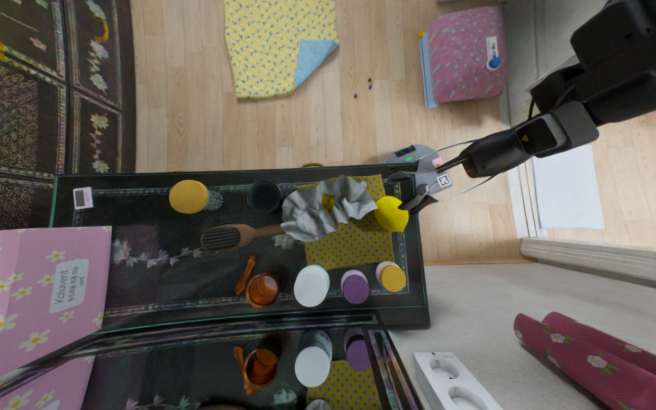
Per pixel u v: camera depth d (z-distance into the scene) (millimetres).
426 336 470
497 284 804
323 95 1311
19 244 394
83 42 1064
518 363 394
